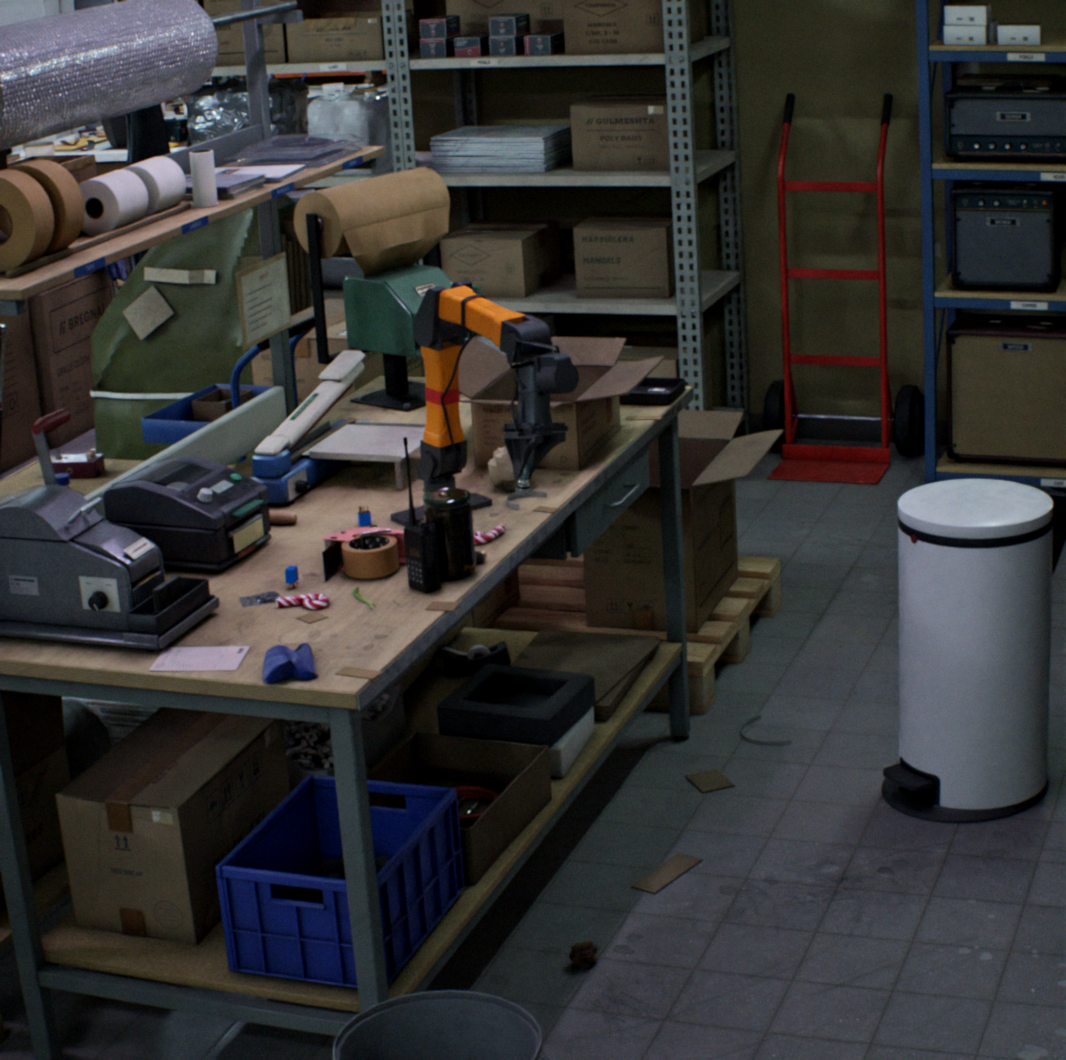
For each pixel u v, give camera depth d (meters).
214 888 3.971
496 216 7.906
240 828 4.068
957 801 4.797
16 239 3.491
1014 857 4.598
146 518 3.995
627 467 4.684
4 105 3.586
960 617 4.660
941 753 4.781
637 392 4.934
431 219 5.078
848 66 7.290
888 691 5.523
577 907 4.522
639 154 7.118
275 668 3.440
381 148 4.642
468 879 4.084
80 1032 4.120
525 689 4.724
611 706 4.806
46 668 3.597
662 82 7.534
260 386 5.419
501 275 7.374
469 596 3.821
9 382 7.979
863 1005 4.063
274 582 3.921
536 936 4.412
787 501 7.086
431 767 4.515
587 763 4.593
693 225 7.012
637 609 5.634
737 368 7.729
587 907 4.519
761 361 7.734
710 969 4.238
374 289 4.974
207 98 7.511
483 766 4.465
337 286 7.690
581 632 5.231
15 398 8.023
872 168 7.375
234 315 7.182
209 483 4.043
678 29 6.822
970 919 4.352
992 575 4.618
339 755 3.482
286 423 4.420
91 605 3.642
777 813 4.891
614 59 6.930
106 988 3.826
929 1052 3.883
